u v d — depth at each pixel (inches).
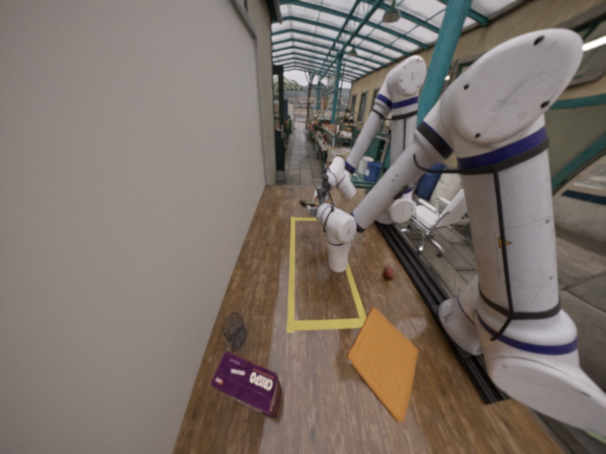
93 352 7.28
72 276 6.53
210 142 20.92
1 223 4.86
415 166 16.90
